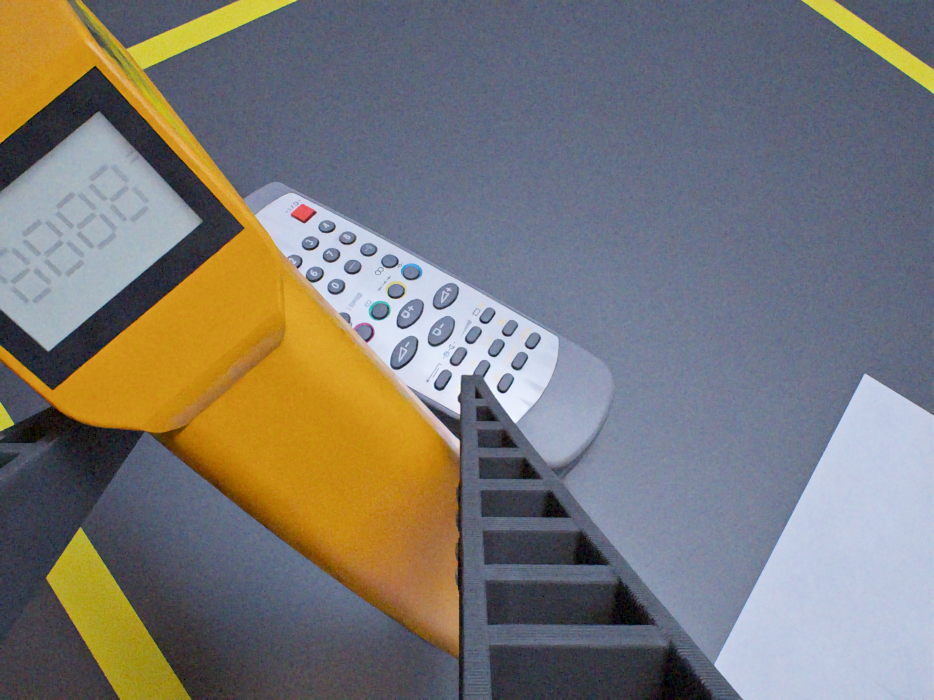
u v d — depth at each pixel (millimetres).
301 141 357
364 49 391
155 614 251
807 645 266
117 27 382
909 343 334
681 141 380
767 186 371
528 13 417
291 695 244
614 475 291
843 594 276
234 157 348
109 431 130
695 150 378
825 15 441
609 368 291
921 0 457
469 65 392
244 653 248
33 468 107
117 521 265
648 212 356
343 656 251
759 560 280
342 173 350
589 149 372
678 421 304
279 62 380
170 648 247
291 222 307
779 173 376
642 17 424
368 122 367
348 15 402
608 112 385
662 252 345
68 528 116
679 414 306
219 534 266
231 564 261
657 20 424
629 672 72
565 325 321
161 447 279
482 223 343
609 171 366
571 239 344
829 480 297
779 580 276
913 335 336
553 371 285
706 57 413
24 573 105
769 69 413
